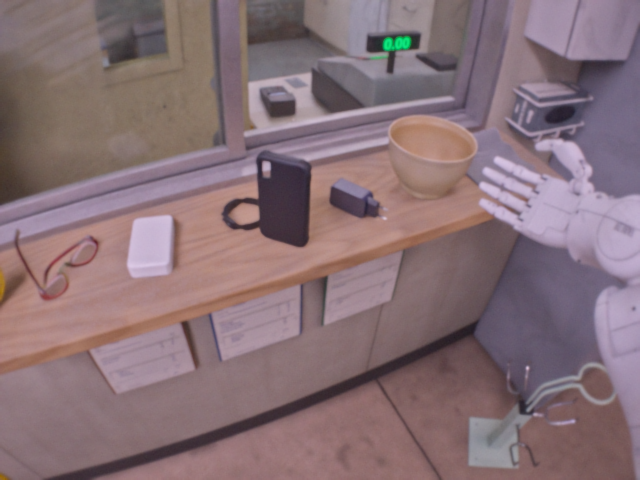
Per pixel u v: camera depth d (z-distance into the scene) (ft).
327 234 2.382
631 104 3.019
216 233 2.349
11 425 3.089
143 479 4.326
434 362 5.718
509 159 3.018
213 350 3.623
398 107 3.134
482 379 5.521
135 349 3.076
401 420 5.095
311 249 2.293
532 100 3.032
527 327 4.977
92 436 3.698
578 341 4.235
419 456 4.740
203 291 2.054
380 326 4.639
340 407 5.206
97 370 3.145
